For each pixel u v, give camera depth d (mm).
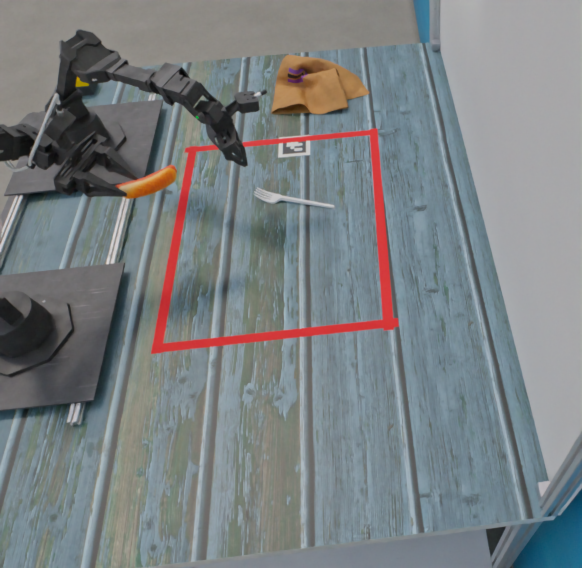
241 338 1212
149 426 1100
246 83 1737
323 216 1413
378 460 1059
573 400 833
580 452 732
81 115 1474
